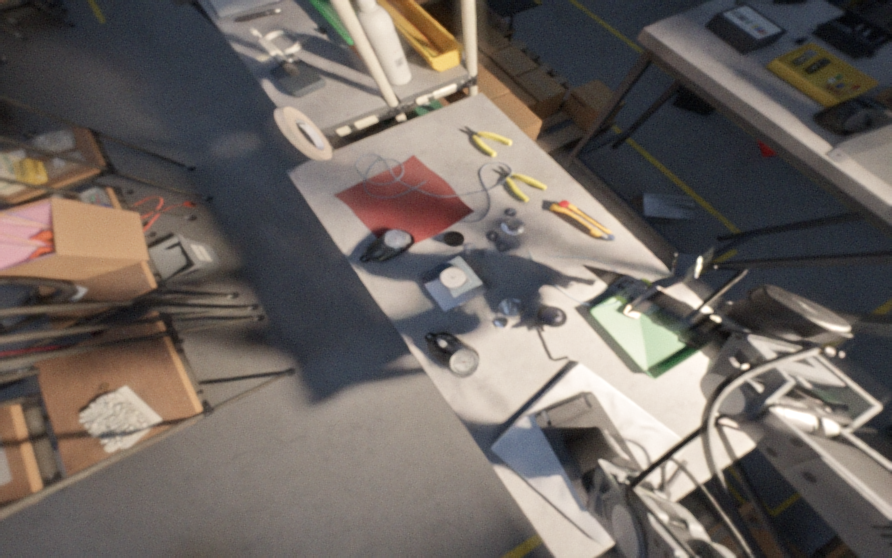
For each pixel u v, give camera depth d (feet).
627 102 5.274
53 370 2.681
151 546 3.267
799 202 4.624
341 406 3.712
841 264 2.160
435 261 1.527
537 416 1.231
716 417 0.667
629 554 0.719
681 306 0.911
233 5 2.004
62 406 2.586
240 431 3.625
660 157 4.898
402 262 1.525
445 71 1.823
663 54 2.087
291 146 4.982
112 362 2.702
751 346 0.665
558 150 4.687
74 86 5.418
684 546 0.601
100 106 5.267
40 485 2.435
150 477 3.474
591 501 0.941
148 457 3.539
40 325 4.039
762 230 3.698
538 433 1.238
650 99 5.295
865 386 3.775
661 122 5.130
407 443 3.581
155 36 5.831
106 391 2.624
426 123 1.812
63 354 2.134
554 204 1.568
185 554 3.244
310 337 3.982
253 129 5.098
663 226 4.497
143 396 2.610
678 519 0.752
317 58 1.860
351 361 3.883
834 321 0.631
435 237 1.570
